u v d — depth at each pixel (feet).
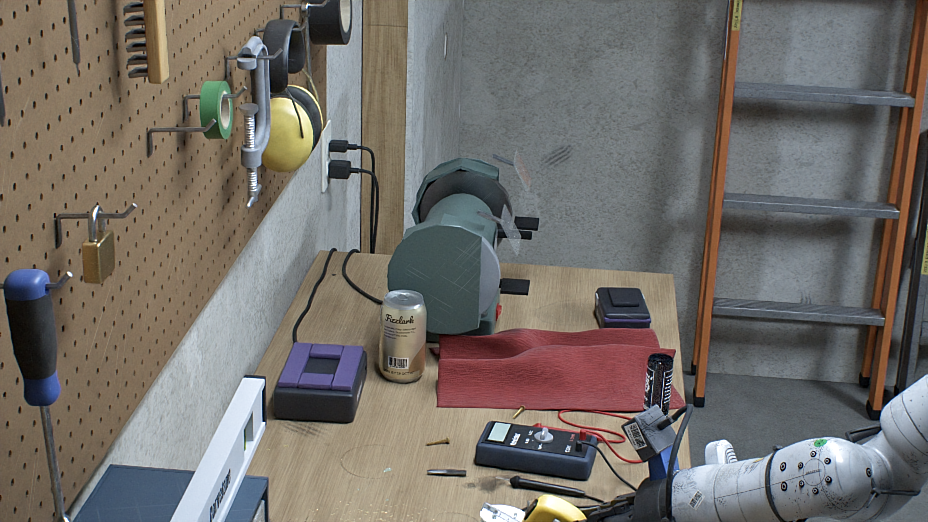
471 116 13.216
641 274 8.214
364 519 5.710
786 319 13.629
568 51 12.914
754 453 12.447
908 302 13.198
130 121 4.548
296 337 7.227
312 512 5.745
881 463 4.224
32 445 3.902
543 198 13.432
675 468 4.663
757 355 13.789
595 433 6.134
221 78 5.626
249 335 6.799
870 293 13.456
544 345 7.059
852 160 13.020
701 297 13.498
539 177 13.362
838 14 12.569
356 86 9.399
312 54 7.412
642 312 7.315
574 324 7.535
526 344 6.986
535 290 7.942
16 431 3.782
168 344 5.143
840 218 13.225
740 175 13.171
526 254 13.647
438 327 6.950
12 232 3.665
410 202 9.864
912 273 13.118
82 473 4.321
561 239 13.559
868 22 12.568
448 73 11.859
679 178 13.236
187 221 5.281
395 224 9.916
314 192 8.190
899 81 12.726
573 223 13.491
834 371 13.771
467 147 13.325
